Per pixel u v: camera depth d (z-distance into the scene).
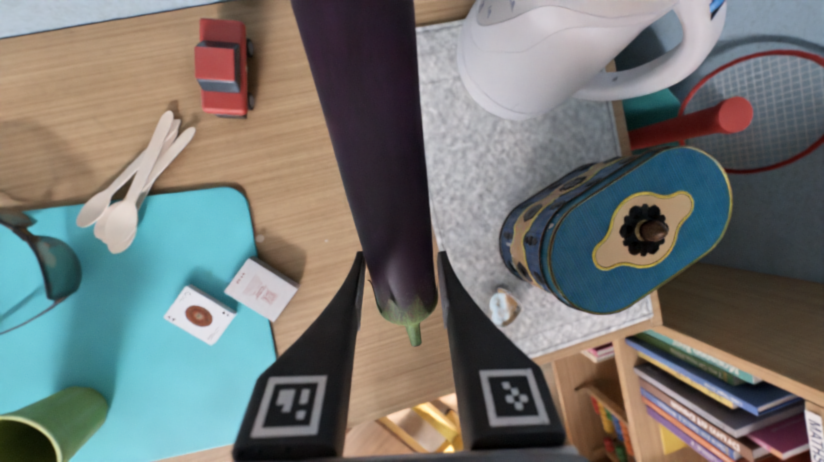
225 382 0.429
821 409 0.369
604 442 1.059
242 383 0.432
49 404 0.358
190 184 0.412
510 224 0.444
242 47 0.381
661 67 0.314
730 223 0.703
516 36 0.320
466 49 0.404
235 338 0.427
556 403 1.173
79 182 0.395
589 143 0.479
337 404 0.109
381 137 0.140
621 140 0.491
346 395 0.121
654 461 0.735
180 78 0.403
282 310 0.431
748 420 0.521
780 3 0.537
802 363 0.411
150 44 0.396
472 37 0.385
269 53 0.415
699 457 0.752
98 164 0.396
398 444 0.674
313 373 0.114
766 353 0.443
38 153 0.387
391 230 0.153
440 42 0.440
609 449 1.054
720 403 0.565
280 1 0.413
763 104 0.594
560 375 1.059
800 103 0.545
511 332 0.481
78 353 0.403
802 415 0.523
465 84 0.443
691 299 0.629
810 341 0.445
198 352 0.422
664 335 0.569
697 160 0.349
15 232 0.352
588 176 0.404
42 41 0.380
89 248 0.397
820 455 0.380
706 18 0.254
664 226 0.322
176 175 0.409
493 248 0.469
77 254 0.396
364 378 0.459
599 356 0.827
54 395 0.377
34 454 0.373
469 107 0.451
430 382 0.473
